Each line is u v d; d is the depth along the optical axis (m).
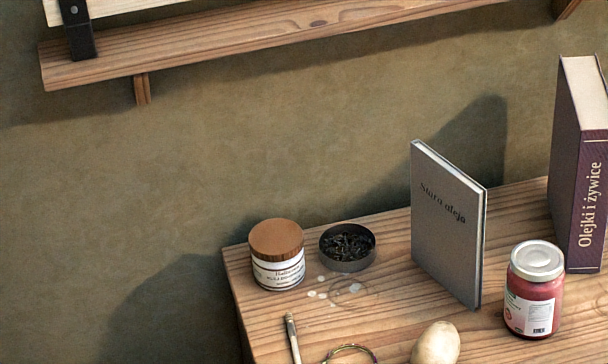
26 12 1.334
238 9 1.384
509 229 1.596
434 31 1.495
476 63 1.545
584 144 1.380
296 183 1.598
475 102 1.587
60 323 1.652
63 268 1.589
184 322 1.713
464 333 1.455
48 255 1.568
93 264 1.598
